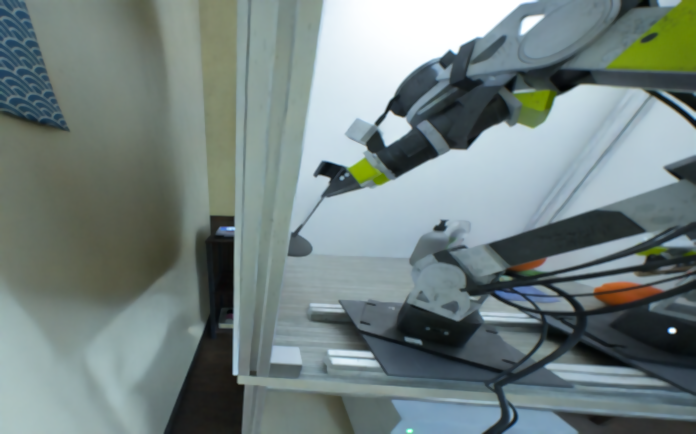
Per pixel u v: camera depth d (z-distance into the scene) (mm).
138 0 504
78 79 357
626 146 584
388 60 565
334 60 572
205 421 952
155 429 766
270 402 836
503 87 222
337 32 545
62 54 326
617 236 187
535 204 720
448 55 249
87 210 394
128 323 551
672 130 519
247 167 164
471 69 220
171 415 919
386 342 330
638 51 160
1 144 257
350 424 764
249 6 122
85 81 371
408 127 636
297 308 477
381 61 567
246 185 171
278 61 138
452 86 246
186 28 807
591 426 967
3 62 253
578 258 655
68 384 377
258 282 229
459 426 516
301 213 789
